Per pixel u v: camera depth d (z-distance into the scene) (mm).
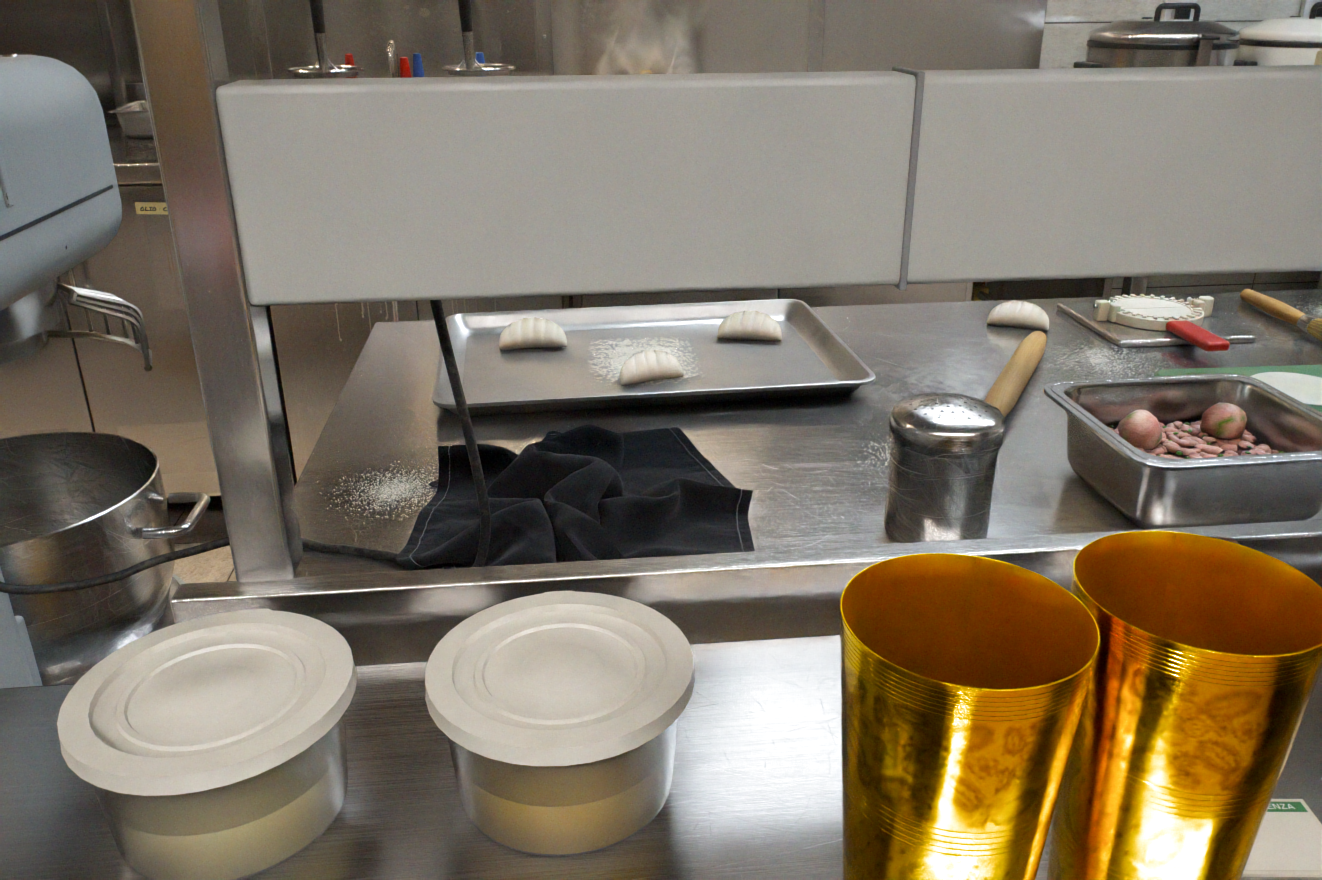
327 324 2288
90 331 1006
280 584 561
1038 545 595
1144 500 718
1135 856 325
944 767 286
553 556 657
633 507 713
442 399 931
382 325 1195
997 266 534
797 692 522
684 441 875
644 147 493
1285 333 1149
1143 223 533
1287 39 2571
